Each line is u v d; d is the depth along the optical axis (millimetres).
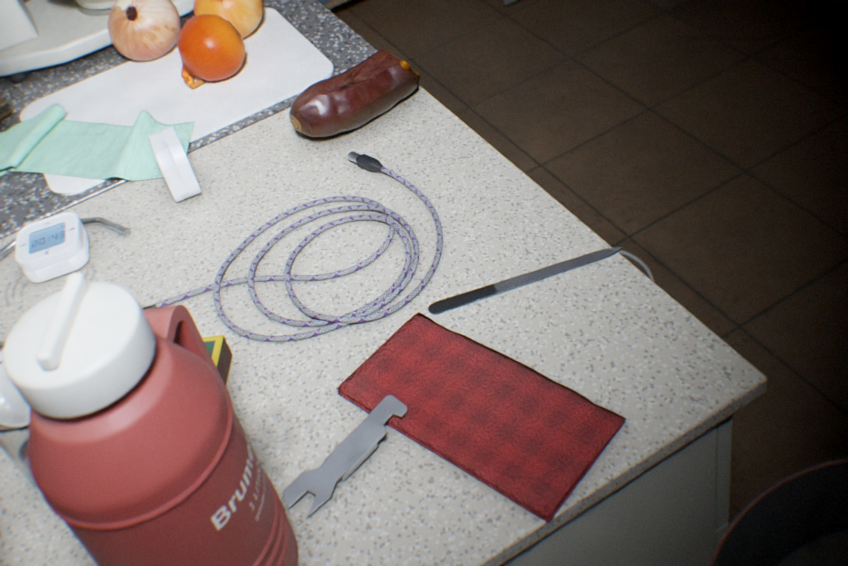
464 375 742
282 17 1251
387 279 850
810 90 2349
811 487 590
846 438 1619
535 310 791
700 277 1950
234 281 876
